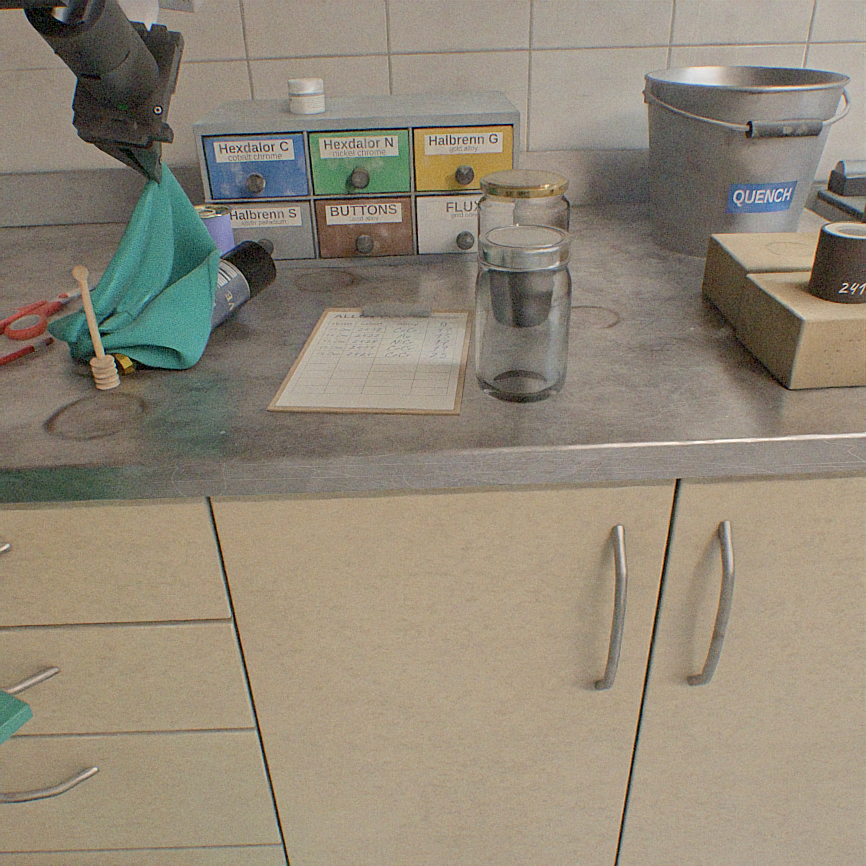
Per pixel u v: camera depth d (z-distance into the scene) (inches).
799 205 36.49
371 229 36.89
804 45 43.06
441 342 29.26
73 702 28.88
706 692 29.50
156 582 26.04
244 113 36.83
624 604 25.39
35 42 41.96
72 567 25.63
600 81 43.78
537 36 42.54
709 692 29.51
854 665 29.00
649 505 24.97
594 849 34.52
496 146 35.12
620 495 24.74
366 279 36.21
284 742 30.29
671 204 37.37
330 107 37.68
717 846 34.70
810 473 24.51
